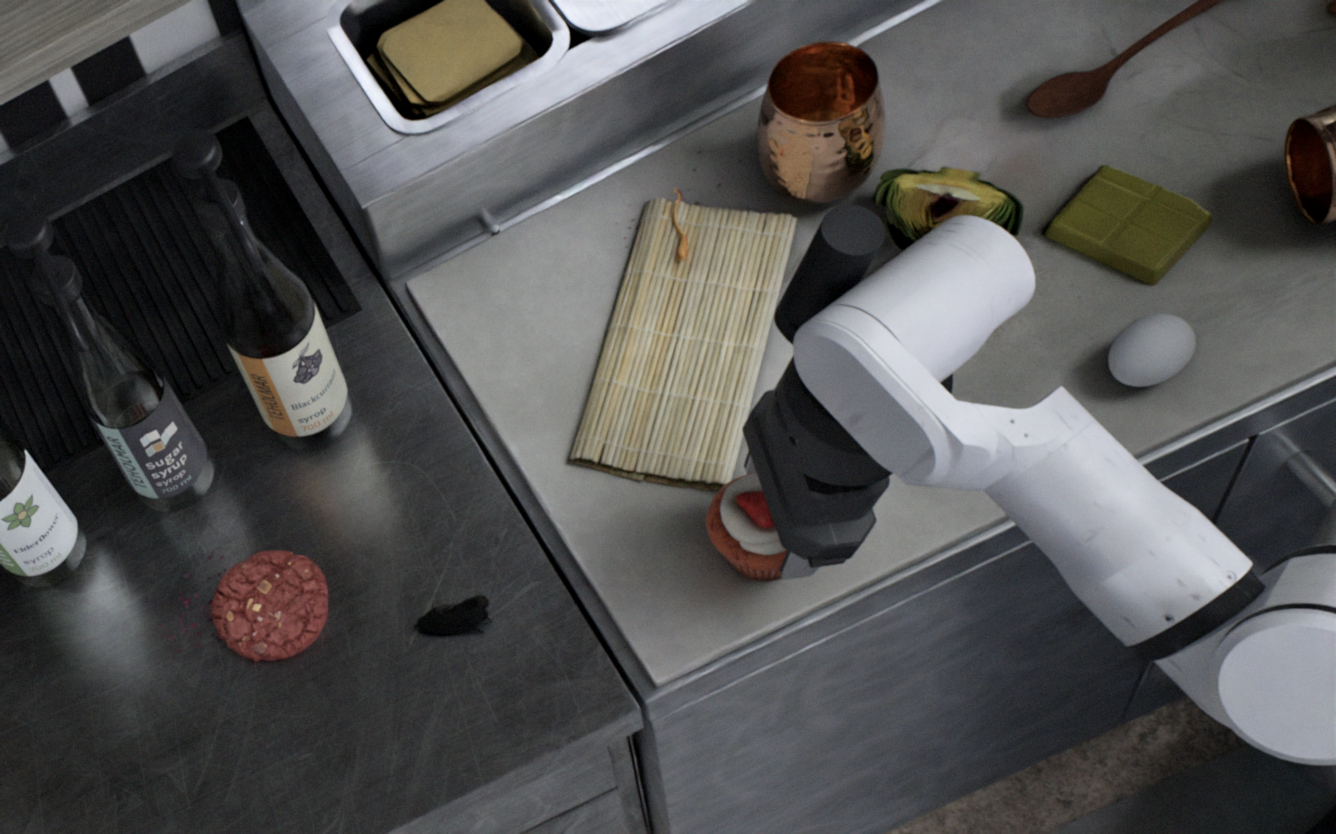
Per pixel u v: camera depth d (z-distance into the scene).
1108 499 0.944
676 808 1.480
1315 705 0.878
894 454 0.991
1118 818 1.963
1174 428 1.231
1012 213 1.289
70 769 1.386
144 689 1.398
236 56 1.586
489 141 1.406
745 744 1.413
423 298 1.471
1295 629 0.875
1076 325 1.286
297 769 1.326
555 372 1.400
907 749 1.574
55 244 1.639
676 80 1.430
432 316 1.460
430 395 1.440
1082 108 1.349
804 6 1.415
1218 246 1.281
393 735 1.315
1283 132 1.306
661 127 1.471
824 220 1.006
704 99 1.462
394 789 1.295
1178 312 1.268
